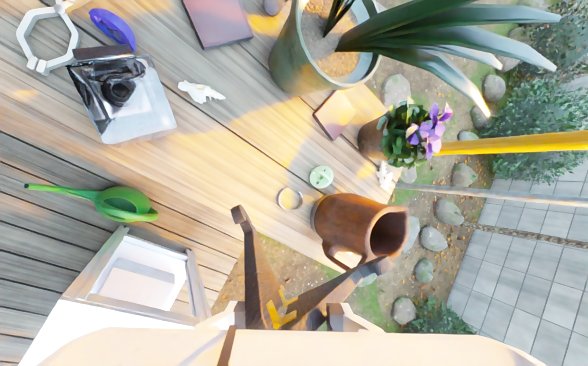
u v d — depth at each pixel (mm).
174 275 998
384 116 483
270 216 495
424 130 454
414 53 317
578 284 2250
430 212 2664
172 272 1009
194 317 621
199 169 422
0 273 876
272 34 461
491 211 3102
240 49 436
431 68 306
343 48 357
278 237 508
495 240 2917
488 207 3152
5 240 874
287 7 470
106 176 995
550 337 2225
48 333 449
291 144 502
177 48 389
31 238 906
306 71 357
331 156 553
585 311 2143
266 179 483
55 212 932
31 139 881
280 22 466
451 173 2782
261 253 243
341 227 439
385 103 2141
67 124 335
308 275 1961
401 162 487
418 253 2630
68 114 335
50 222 927
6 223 873
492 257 2858
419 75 2368
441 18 268
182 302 1183
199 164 421
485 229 2631
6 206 867
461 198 2934
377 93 2130
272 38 462
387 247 446
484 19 247
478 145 531
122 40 340
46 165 906
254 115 459
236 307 148
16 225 894
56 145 915
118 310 503
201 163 423
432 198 2657
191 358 91
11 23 302
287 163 502
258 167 473
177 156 404
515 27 3163
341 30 372
